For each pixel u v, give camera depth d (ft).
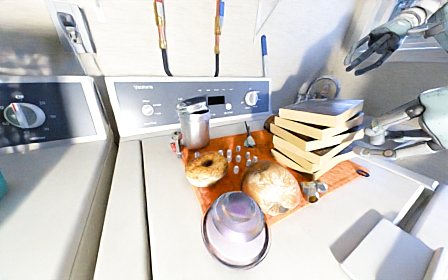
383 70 2.985
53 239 0.616
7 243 0.596
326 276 0.544
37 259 0.553
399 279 0.528
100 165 1.116
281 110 1.058
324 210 0.799
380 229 0.693
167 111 1.624
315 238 0.665
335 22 3.062
